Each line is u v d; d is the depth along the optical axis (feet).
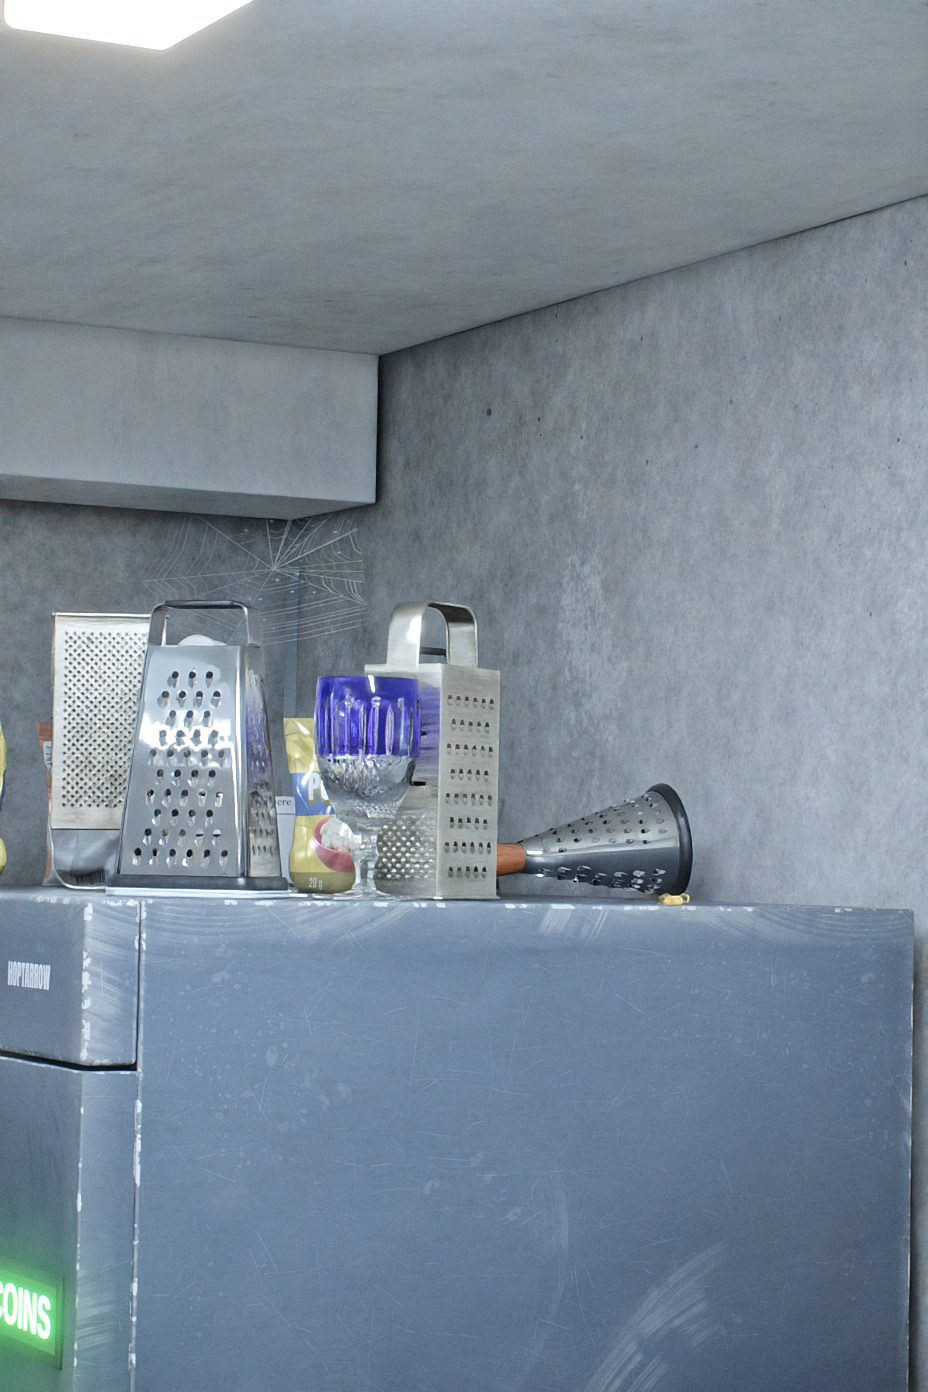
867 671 9.480
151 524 12.852
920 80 7.943
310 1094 8.100
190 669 8.418
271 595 13.087
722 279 10.292
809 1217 8.788
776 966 8.768
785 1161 8.758
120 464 11.936
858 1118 8.876
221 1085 7.987
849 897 9.514
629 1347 8.507
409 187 9.329
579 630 11.022
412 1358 8.207
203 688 8.399
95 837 10.396
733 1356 8.658
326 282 10.897
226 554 13.000
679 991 8.620
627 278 10.709
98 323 11.835
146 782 8.406
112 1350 7.827
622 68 7.883
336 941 8.149
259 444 12.205
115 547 12.776
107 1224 7.832
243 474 12.169
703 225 9.796
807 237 9.863
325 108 8.367
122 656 9.773
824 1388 8.791
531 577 11.344
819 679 9.703
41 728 10.507
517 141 8.705
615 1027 8.523
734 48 7.668
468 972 8.323
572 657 11.058
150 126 8.615
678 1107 8.605
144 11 6.455
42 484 12.017
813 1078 8.811
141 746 8.426
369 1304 8.155
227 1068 7.996
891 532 9.401
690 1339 8.596
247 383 12.191
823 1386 8.790
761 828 9.954
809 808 9.722
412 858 8.705
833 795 9.611
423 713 8.713
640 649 10.652
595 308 11.017
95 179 9.307
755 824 9.985
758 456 10.059
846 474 9.621
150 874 8.356
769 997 8.754
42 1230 8.014
